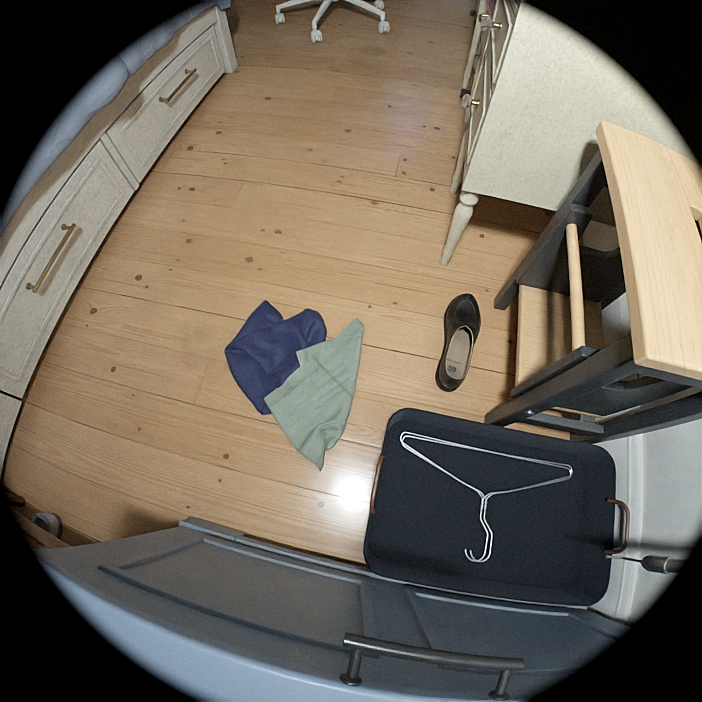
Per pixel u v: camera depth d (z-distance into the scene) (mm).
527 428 757
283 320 795
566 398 474
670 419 468
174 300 866
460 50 1372
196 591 341
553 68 411
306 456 702
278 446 736
